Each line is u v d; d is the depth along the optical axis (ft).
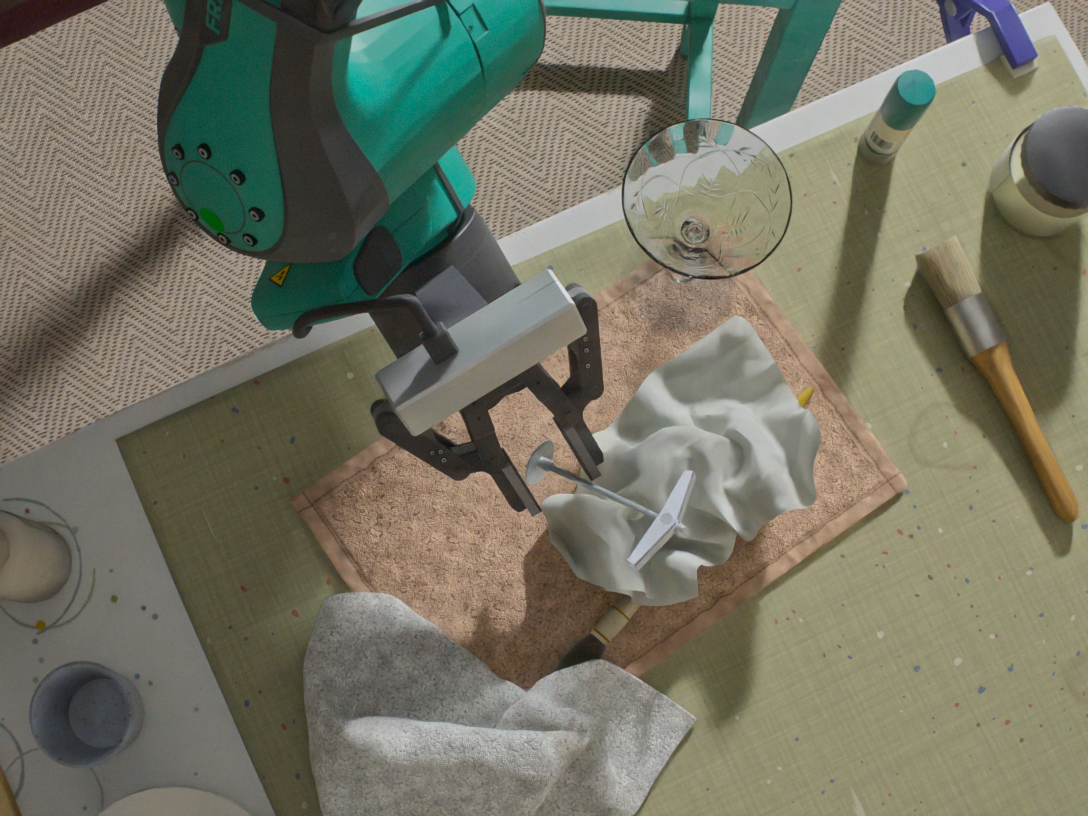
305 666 2.729
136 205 6.114
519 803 2.643
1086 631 2.837
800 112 3.026
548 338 2.094
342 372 2.905
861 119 3.024
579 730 2.656
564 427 2.610
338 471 2.855
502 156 6.181
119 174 6.138
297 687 2.791
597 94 6.240
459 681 2.741
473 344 2.075
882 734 2.794
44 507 2.847
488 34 1.941
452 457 2.557
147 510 2.848
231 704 2.783
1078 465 2.898
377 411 2.524
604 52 6.277
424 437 2.528
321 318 2.115
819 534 2.849
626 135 6.208
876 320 2.945
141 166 6.146
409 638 2.747
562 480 2.860
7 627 2.803
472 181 2.359
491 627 2.805
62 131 6.170
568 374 2.898
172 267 6.067
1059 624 2.838
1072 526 2.875
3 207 6.104
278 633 2.809
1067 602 2.847
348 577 2.818
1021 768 2.786
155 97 6.205
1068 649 2.829
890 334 2.940
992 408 2.916
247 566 2.832
